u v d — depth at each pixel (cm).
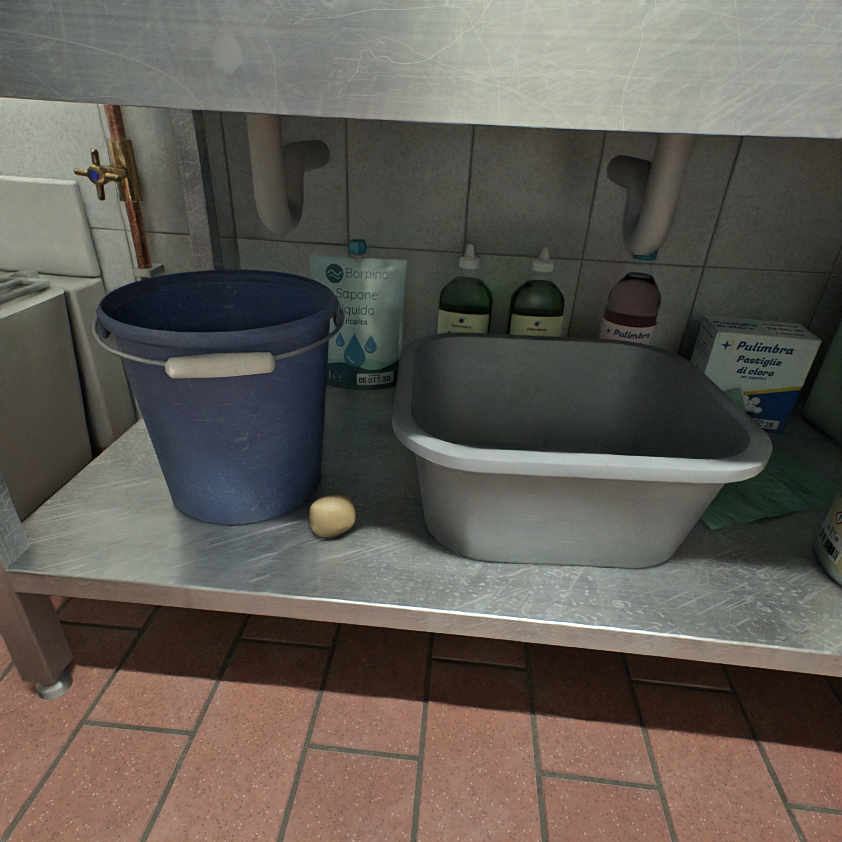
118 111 86.1
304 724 62.4
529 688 67.8
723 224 89.5
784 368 80.1
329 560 56.8
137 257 96.2
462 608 52.0
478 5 28.3
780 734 64.1
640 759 60.7
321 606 52.6
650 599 54.1
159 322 63.3
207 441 54.3
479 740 61.7
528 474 47.5
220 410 52.4
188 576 54.1
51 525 59.8
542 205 90.5
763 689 69.0
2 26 30.7
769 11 27.5
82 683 65.9
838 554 56.5
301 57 30.0
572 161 87.1
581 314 98.5
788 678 70.6
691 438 62.6
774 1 27.3
